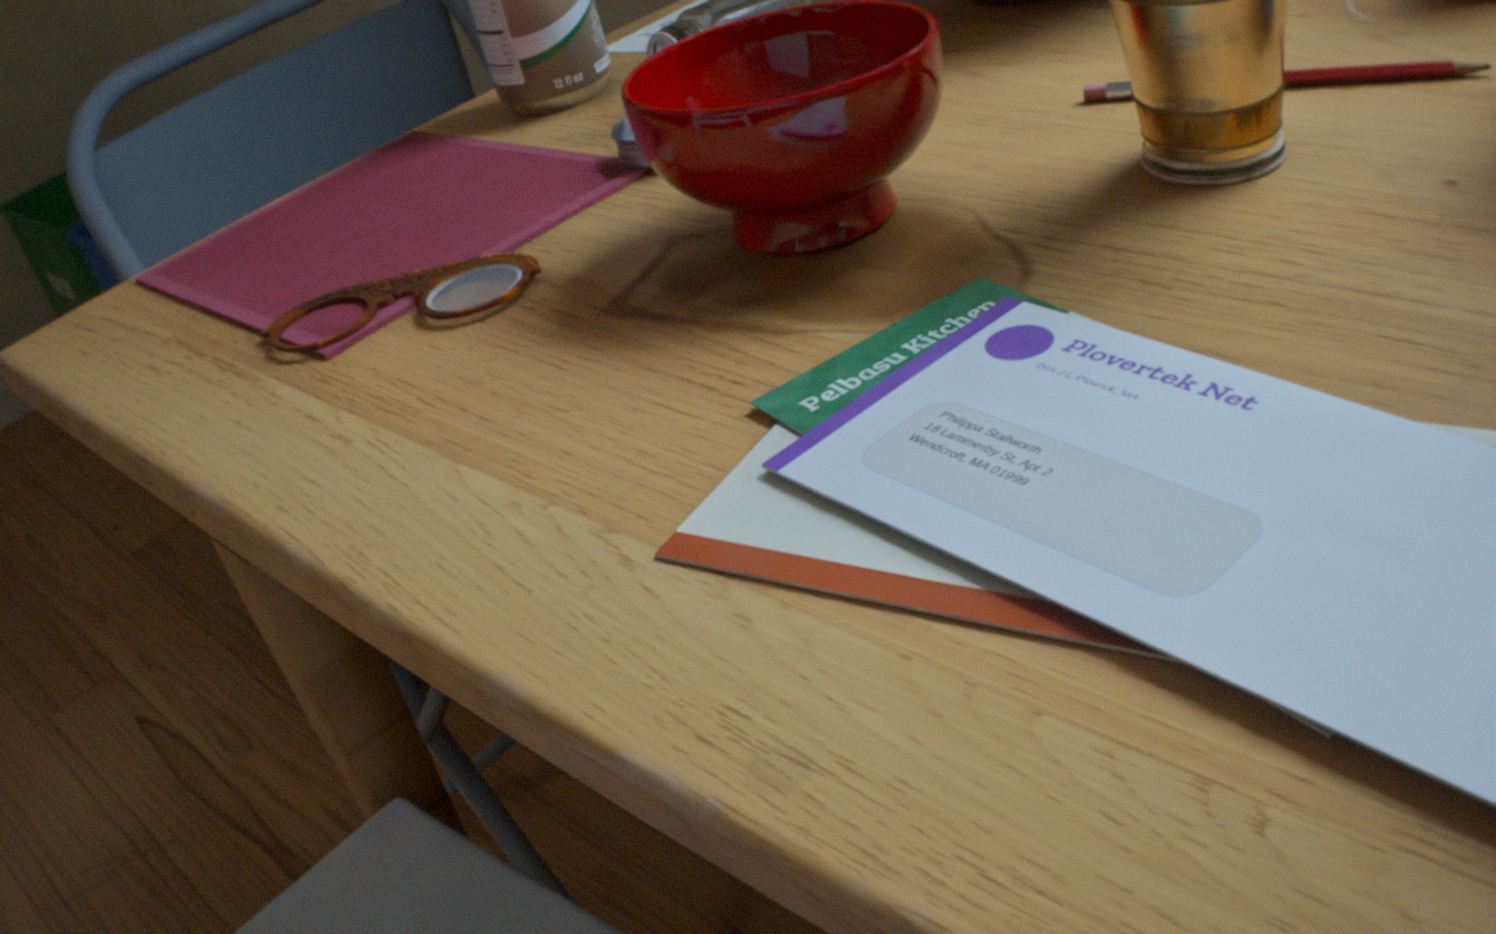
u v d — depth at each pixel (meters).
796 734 0.317
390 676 0.767
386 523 0.435
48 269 2.335
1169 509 0.343
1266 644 0.296
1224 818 0.267
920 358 0.432
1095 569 0.331
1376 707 0.272
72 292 2.290
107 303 0.678
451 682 0.379
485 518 0.424
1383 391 0.374
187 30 2.239
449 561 0.409
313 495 0.460
